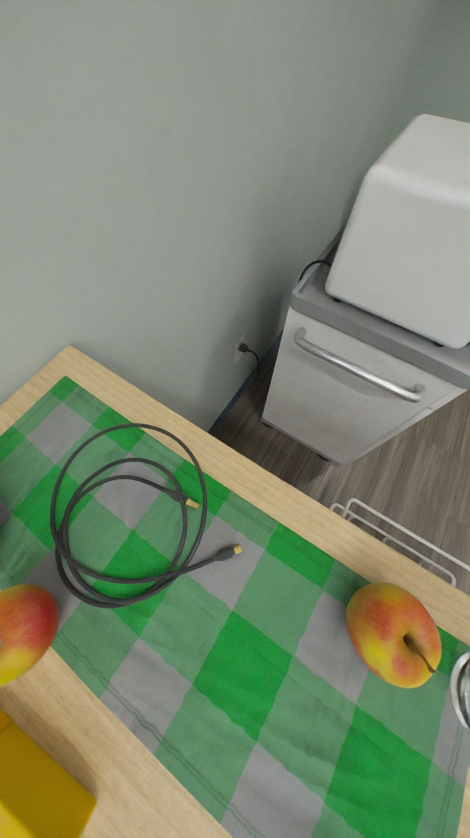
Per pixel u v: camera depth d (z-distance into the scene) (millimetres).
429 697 181
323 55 498
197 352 696
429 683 184
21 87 191
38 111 206
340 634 199
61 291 303
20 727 174
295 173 655
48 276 282
